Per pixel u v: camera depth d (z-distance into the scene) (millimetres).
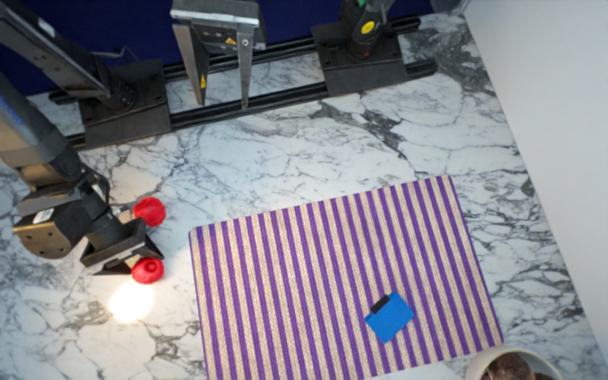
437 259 628
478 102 705
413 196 656
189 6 337
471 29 741
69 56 472
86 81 511
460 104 704
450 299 611
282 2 1628
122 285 620
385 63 685
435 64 698
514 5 606
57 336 600
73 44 485
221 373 583
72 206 430
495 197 658
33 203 416
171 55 1561
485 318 603
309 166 673
